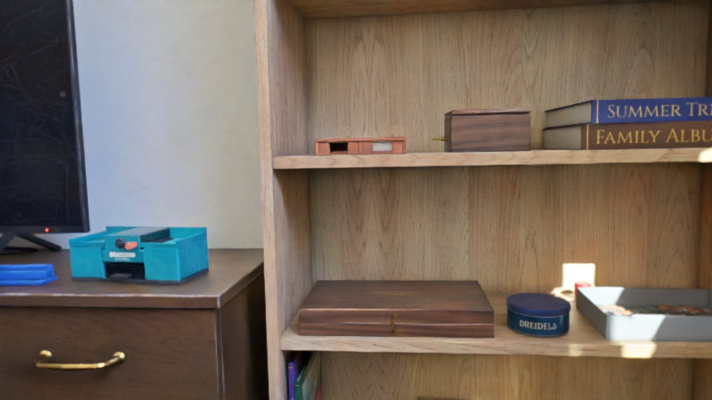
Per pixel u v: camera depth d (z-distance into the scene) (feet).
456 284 3.463
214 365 2.776
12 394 2.924
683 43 3.527
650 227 3.675
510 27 3.634
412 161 2.807
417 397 3.985
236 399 3.047
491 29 3.649
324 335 3.013
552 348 2.832
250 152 4.010
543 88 3.653
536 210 3.745
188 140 4.052
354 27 3.746
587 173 3.681
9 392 2.924
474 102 3.712
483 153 2.763
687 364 3.746
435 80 3.725
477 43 3.668
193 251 3.078
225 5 3.913
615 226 3.699
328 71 3.798
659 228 3.669
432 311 2.942
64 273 3.270
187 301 2.719
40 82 3.464
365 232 3.894
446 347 2.894
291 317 3.286
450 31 3.679
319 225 3.925
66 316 2.838
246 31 3.916
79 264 3.055
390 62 3.745
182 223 4.128
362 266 3.923
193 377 2.796
